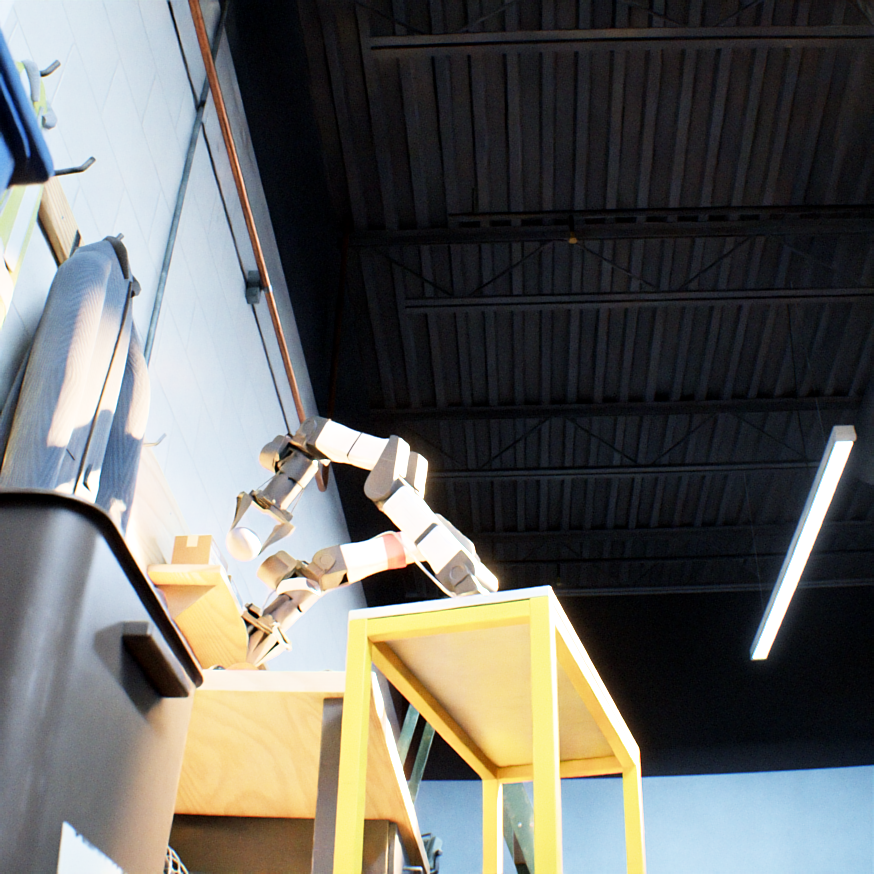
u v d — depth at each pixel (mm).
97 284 1924
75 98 2295
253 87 3986
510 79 5086
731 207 4806
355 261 6092
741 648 8539
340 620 5642
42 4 2116
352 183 5603
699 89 5138
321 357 5316
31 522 765
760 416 7093
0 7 1578
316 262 5244
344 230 5775
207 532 3239
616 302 5540
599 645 8655
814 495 5479
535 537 8185
